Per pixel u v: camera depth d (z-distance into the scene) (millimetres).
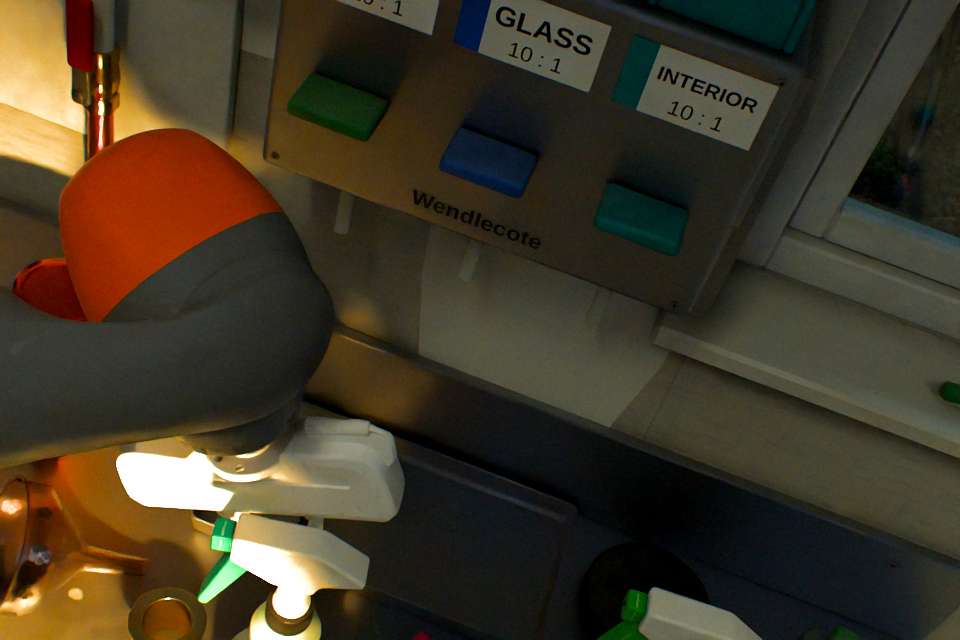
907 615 1178
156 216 634
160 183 642
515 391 1151
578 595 1155
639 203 786
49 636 1006
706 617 805
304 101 782
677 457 1134
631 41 728
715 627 801
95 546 1074
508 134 799
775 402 1065
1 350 562
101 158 655
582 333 1076
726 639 798
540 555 1173
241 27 964
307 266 664
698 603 811
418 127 816
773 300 1061
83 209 641
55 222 1166
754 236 1069
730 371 1009
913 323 1085
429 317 1119
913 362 1044
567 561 1180
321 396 1216
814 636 923
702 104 742
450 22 756
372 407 1204
